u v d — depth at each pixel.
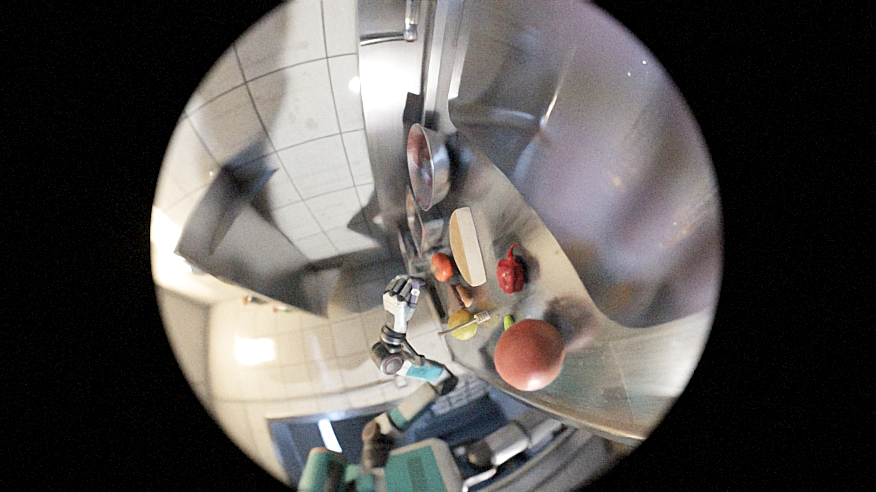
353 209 0.620
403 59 0.251
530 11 0.109
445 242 0.458
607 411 0.079
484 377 0.395
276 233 0.494
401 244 0.681
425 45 0.234
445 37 0.173
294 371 0.613
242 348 0.569
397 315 0.343
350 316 0.853
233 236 0.272
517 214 0.187
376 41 0.173
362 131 0.390
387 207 0.654
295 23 0.105
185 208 0.209
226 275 0.228
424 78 0.295
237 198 0.272
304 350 0.694
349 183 0.516
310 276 0.711
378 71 0.258
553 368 0.115
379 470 0.222
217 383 0.367
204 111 0.113
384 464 0.242
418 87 0.321
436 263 0.423
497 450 0.266
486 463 0.238
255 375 0.516
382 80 0.279
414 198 0.423
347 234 0.725
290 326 0.741
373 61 0.235
